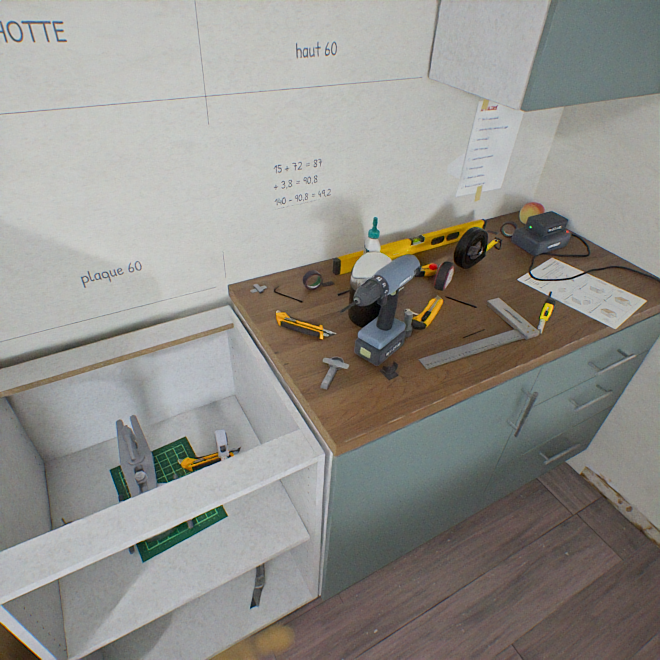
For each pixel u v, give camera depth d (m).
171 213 1.144
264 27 1.007
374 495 1.151
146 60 0.938
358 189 1.376
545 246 1.531
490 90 1.097
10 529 0.898
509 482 1.639
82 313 1.181
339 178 1.322
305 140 1.205
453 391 1.060
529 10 0.961
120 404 1.345
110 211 1.071
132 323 1.267
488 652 1.464
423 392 1.054
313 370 1.092
